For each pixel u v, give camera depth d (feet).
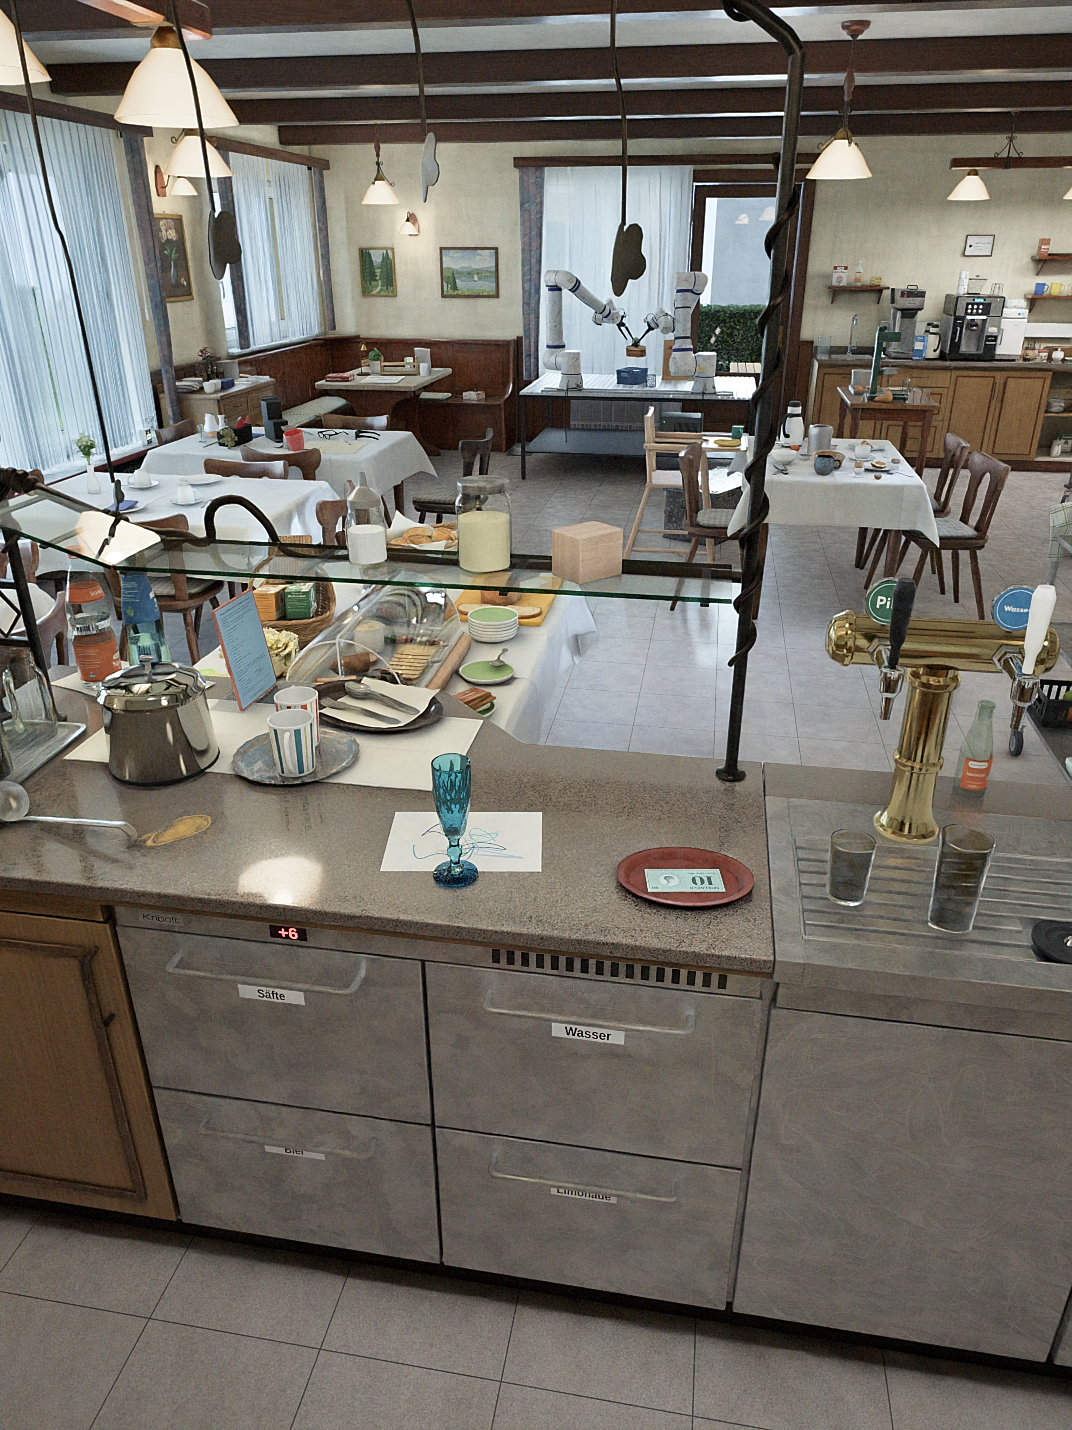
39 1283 6.177
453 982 4.918
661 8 11.942
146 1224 6.508
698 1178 5.202
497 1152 5.377
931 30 15.345
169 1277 6.214
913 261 28.286
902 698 14.151
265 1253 6.361
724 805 5.674
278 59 17.537
